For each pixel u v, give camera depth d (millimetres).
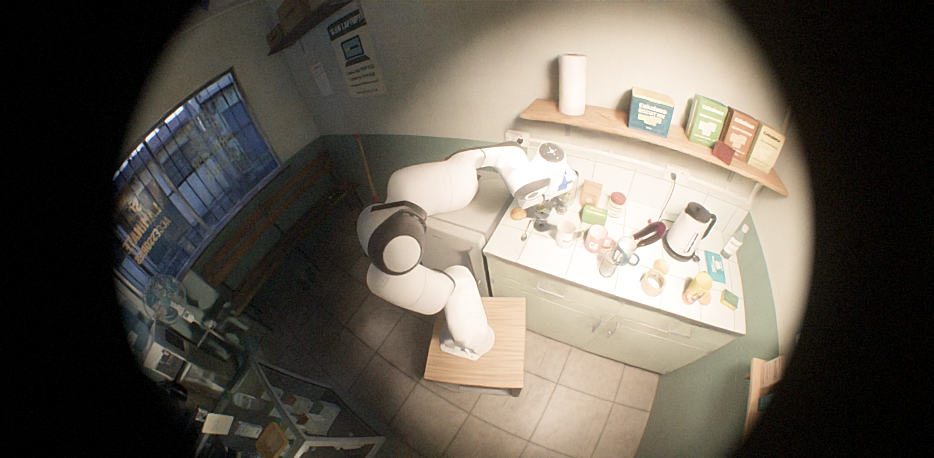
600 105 818
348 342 1640
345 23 1033
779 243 371
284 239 1975
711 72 433
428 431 1144
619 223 958
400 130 1552
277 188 1910
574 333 1148
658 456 573
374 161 1997
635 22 497
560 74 700
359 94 1466
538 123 1042
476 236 1069
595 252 874
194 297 1260
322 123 1980
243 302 1510
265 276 1677
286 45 1225
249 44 1131
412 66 1121
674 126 657
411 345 1571
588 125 727
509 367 813
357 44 1134
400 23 934
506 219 1101
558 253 923
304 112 1903
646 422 879
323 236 2548
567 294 929
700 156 533
